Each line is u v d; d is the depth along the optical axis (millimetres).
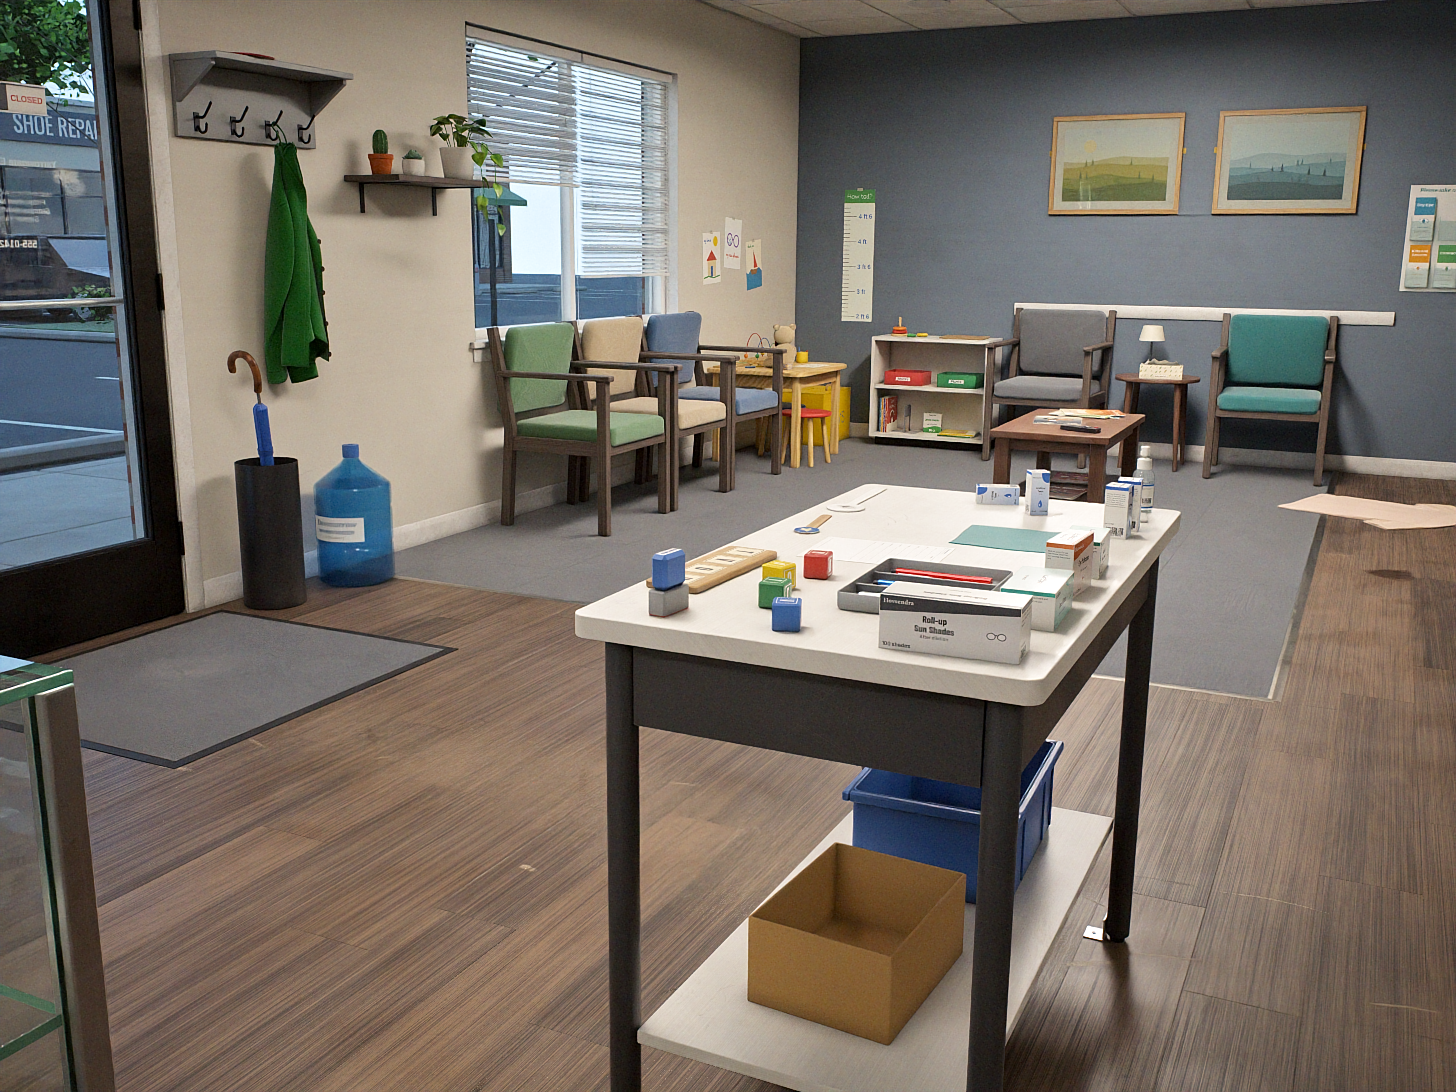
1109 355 7664
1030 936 1910
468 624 4257
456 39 5294
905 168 8099
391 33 4956
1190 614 4442
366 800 2902
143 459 4162
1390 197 7005
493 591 4661
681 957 2271
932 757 1426
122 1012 2095
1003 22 7622
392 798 2914
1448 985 2203
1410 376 7122
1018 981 1792
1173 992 2176
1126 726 2244
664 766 3106
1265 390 7063
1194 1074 1959
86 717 3385
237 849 2663
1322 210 7134
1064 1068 1971
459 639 4094
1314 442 7390
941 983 1786
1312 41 7026
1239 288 7408
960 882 1816
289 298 4453
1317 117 7072
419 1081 1928
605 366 6014
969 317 8101
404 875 2558
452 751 3187
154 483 4197
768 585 1573
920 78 7957
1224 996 2165
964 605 1383
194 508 4334
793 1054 1626
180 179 4168
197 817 2810
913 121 8024
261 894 2479
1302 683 3740
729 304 7724
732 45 7430
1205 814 2865
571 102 6118
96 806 2860
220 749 3184
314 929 2354
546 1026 2067
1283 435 7453
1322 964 2265
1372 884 2553
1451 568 5121
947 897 1775
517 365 5669
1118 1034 2058
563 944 2310
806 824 2799
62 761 725
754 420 8197
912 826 2014
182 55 4054
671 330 6836
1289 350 7240
